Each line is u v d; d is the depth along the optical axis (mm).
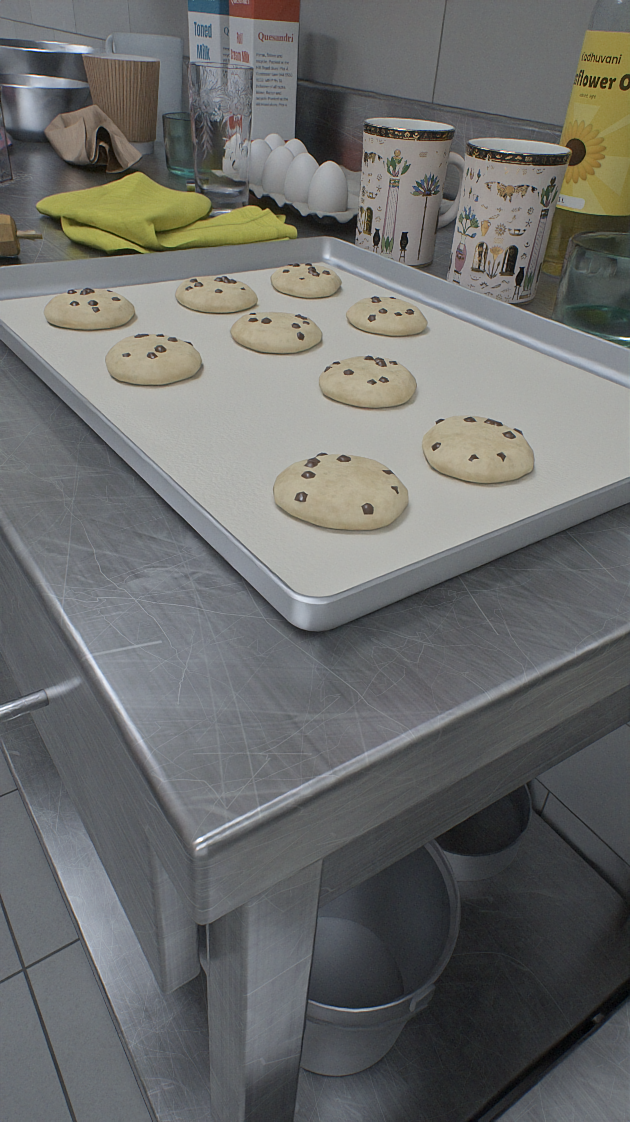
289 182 810
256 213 761
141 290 579
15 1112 916
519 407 444
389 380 431
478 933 916
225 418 407
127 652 260
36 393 425
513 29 799
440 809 421
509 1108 511
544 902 955
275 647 267
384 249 687
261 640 269
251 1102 398
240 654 263
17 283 548
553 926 930
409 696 251
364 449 388
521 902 952
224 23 1012
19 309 525
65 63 1204
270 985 335
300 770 224
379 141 643
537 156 553
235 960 318
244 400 428
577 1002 861
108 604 280
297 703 245
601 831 1030
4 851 1184
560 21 755
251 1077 380
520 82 809
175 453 372
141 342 450
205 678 252
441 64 887
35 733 1120
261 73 977
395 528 329
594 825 1037
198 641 267
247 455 375
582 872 992
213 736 232
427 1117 763
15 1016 998
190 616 277
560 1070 531
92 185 901
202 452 374
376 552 313
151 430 390
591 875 990
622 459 397
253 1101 399
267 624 277
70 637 266
